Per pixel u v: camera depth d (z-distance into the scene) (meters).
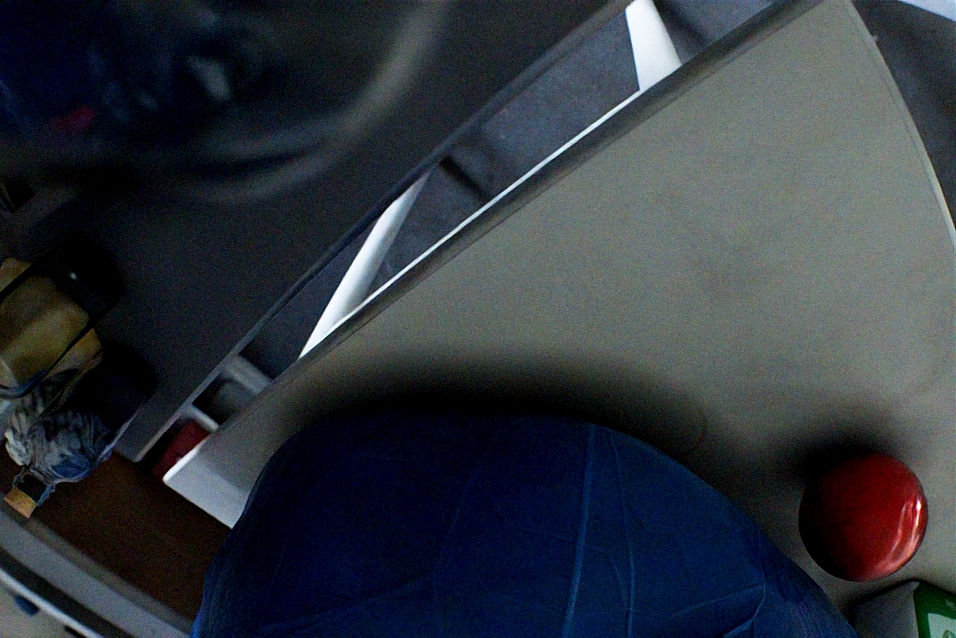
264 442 0.341
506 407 0.238
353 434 0.221
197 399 1.619
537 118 0.838
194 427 1.354
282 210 0.165
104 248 0.203
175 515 1.414
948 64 0.559
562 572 0.156
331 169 0.149
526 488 0.178
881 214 0.139
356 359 0.254
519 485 0.179
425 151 0.138
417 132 0.135
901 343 0.165
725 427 0.219
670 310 0.187
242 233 0.176
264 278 0.188
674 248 0.170
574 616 0.152
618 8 0.102
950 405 0.175
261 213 0.168
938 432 0.186
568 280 0.191
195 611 1.325
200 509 1.344
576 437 0.190
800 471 0.226
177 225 0.182
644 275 0.181
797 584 0.172
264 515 0.204
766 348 0.186
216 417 1.612
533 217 0.177
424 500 0.181
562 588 0.154
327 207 0.159
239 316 0.208
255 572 0.181
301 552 0.177
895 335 0.164
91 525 1.228
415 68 0.123
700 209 0.158
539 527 0.168
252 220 0.171
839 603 0.308
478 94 0.124
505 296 0.204
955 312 0.149
